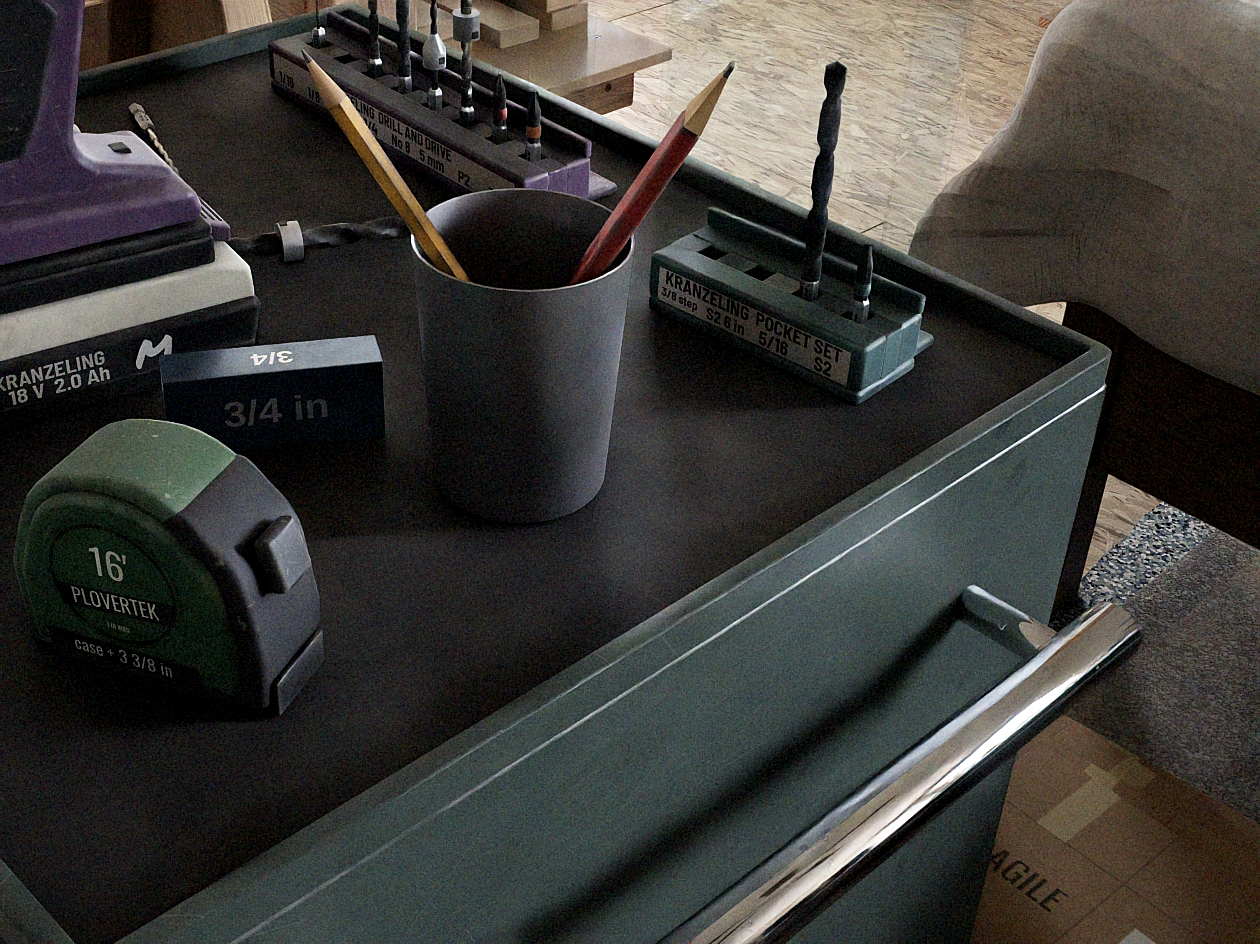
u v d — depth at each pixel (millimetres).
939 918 827
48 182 591
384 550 564
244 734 490
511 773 495
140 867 447
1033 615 739
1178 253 1497
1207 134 1448
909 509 607
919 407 653
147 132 816
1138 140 1498
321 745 488
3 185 582
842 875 549
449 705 504
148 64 875
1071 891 1476
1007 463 649
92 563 477
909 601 641
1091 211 1575
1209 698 1741
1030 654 641
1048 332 689
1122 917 1455
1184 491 1669
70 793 468
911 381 669
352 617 535
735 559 569
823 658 609
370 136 509
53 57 570
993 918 1447
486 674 516
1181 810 1585
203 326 635
